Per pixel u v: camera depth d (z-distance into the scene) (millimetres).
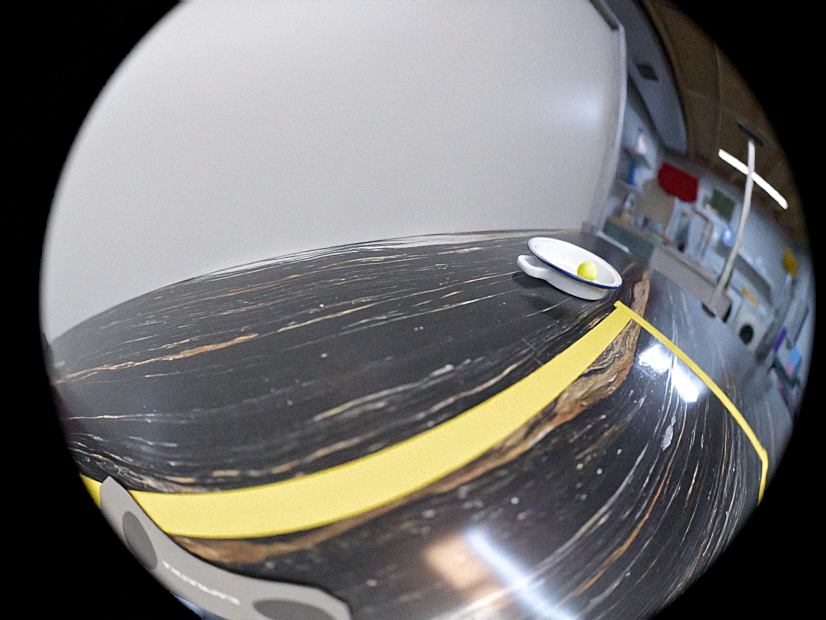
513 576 60
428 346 201
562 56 303
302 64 171
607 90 423
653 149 1818
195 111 127
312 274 276
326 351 181
